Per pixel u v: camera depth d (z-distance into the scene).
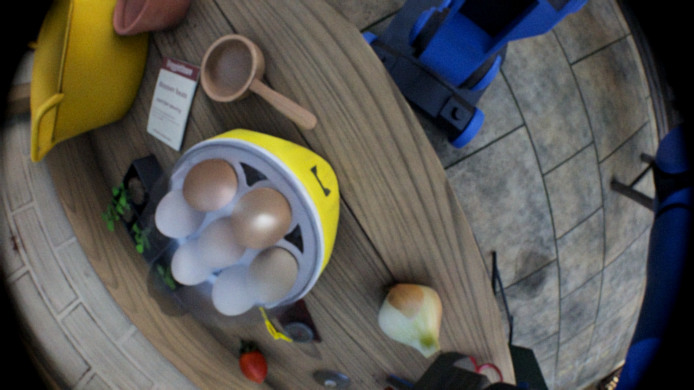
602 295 1.111
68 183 0.263
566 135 0.879
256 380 0.359
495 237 1.145
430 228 0.267
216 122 0.267
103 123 0.250
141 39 0.220
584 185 0.931
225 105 0.258
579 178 0.929
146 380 0.281
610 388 1.240
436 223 0.264
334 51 0.219
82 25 0.112
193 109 0.265
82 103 0.170
